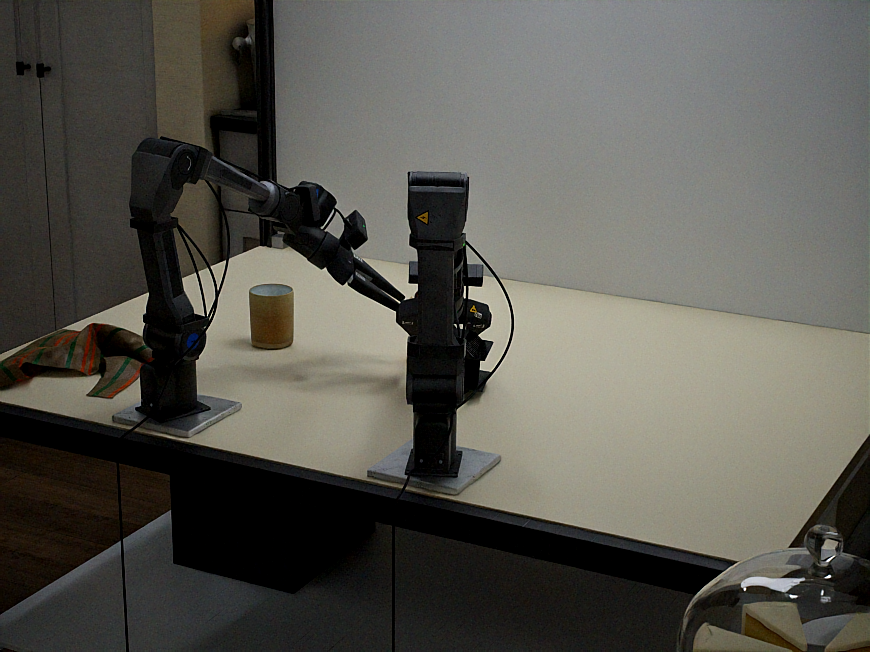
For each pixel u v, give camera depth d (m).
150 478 4.225
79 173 4.284
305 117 3.556
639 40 3.166
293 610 3.068
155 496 4.118
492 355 2.973
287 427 2.626
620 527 2.282
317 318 3.170
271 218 2.735
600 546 2.245
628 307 3.260
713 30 3.095
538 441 2.582
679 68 3.145
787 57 3.045
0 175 4.408
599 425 2.650
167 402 2.621
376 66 3.443
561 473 2.461
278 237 3.639
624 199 3.270
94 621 3.020
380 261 3.559
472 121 3.376
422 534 3.388
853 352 3.012
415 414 2.430
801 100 3.055
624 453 2.539
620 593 3.148
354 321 3.155
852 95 3.010
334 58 3.484
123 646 2.933
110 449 2.605
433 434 2.397
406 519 2.381
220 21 3.994
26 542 3.860
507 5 3.271
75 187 4.303
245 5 4.080
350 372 2.878
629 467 2.486
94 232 4.315
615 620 3.045
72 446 2.641
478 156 3.391
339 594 3.131
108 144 4.216
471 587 3.165
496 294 3.335
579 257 3.349
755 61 3.074
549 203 3.347
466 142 3.395
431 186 2.328
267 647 2.935
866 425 2.663
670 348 3.022
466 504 2.359
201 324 2.607
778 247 3.152
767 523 2.301
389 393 2.780
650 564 2.214
